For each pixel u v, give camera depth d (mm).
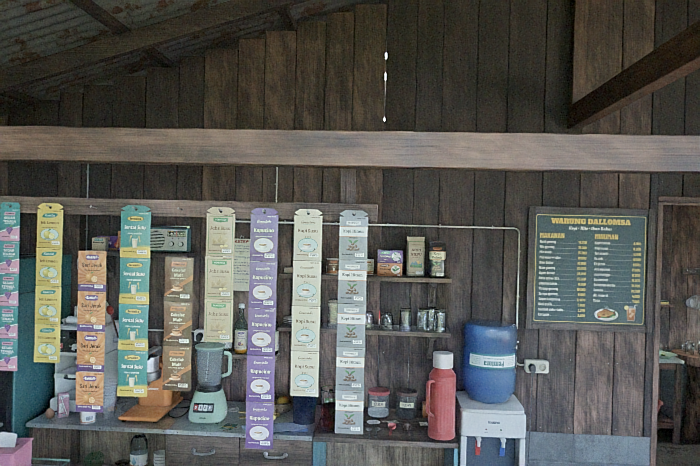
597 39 3230
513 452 3018
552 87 3247
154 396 3152
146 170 3398
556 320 3240
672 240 5699
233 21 2778
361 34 3314
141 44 2785
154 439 3392
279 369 3355
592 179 3236
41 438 3037
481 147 1487
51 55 2813
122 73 3451
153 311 3400
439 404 2833
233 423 2997
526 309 3240
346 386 1537
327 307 3335
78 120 3423
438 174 3290
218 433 2867
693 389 5420
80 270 1579
